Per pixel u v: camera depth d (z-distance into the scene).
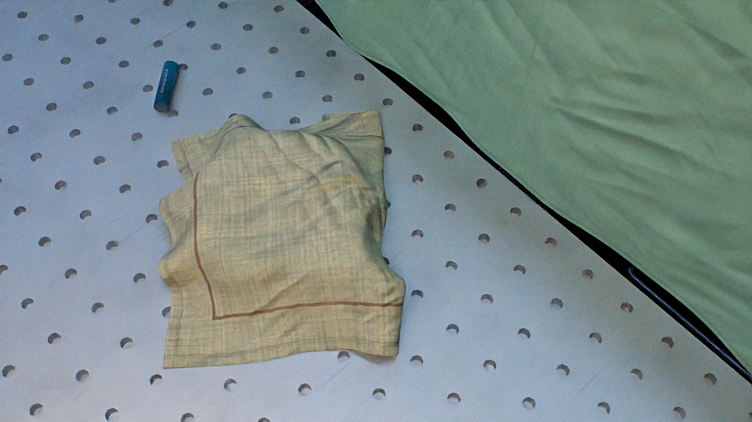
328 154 0.852
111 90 0.984
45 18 1.044
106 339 0.817
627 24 0.662
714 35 0.612
